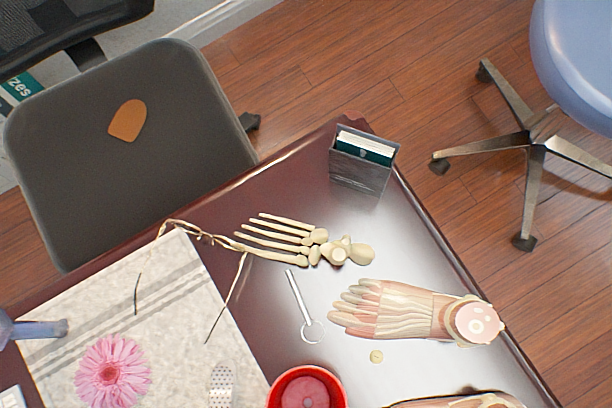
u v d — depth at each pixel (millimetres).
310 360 851
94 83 1261
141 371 836
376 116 1746
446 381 837
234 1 1717
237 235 897
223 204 909
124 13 1216
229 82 1790
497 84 1637
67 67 1579
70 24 1219
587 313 1594
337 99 1764
